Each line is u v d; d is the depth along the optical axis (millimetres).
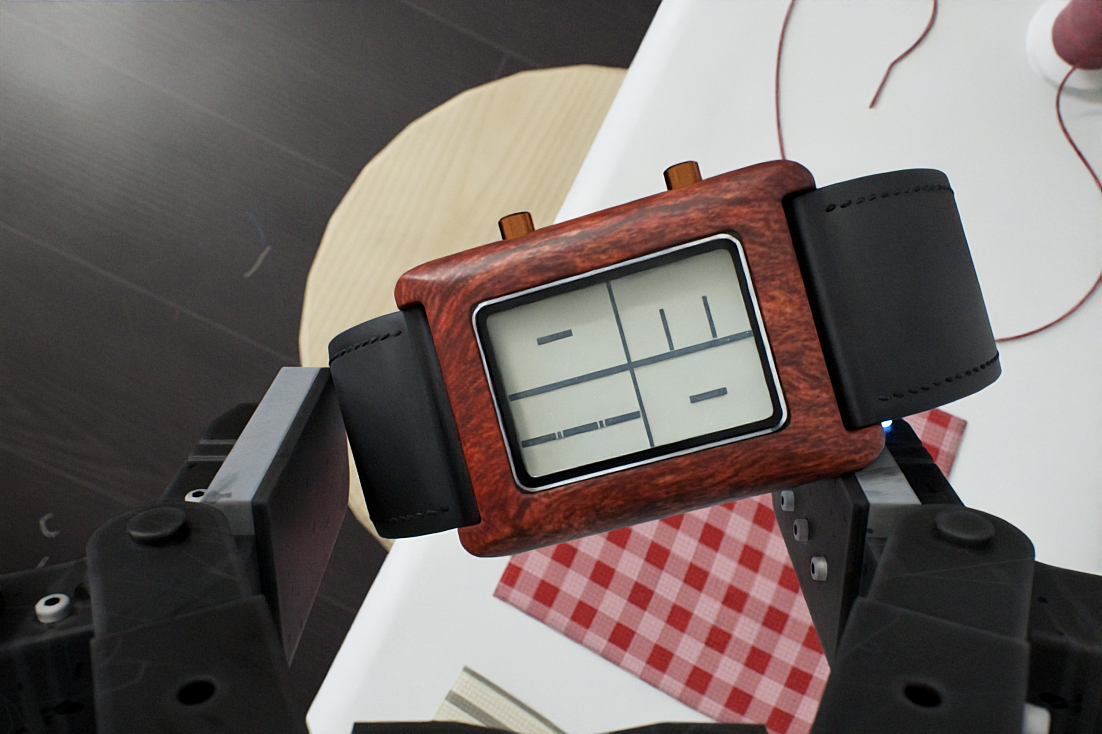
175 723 72
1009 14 318
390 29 1096
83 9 1100
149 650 78
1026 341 307
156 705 73
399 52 1093
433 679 297
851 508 109
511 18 1096
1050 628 97
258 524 110
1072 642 95
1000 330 307
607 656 297
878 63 317
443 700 296
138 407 1052
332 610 1027
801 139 314
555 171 603
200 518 104
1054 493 302
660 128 315
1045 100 315
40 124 1087
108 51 1095
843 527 112
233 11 1099
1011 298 308
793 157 314
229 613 82
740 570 298
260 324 1061
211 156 1082
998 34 317
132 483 1044
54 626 97
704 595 298
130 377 1056
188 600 92
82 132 1086
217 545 99
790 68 317
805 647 296
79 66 1094
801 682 295
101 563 97
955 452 302
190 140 1084
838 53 317
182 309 1064
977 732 71
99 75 1092
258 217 1074
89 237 1073
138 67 1093
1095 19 291
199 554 98
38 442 1049
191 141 1084
